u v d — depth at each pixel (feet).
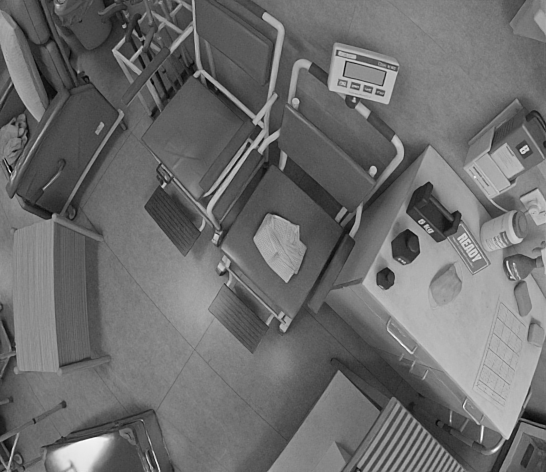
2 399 5.059
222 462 5.070
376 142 3.705
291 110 3.088
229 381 5.330
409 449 2.449
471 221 2.788
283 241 3.954
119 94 6.293
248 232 4.098
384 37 2.405
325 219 4.136
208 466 5.051
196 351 5.412
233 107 6.199
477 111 2.130
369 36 2.531
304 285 3.996
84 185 5.930
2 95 4.005
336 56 2.285
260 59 3.338
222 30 3.397
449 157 2.826
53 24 3.217
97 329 5.442
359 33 2.594
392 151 3.575
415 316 2.634
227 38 3.436
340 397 4.583
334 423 4.513
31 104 3.740
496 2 1.309
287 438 5.158
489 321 2.614
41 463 4.863
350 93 2.500
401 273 2.700
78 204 5.860
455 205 2.813
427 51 2.148
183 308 5.536
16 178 3.712
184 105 4.207
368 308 3.276
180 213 5.211
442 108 2.461
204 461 5.067
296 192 4.194
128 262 5.666
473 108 2.148
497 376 2.506
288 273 3.944
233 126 4.161
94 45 6.443
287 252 3.929
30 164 3.929
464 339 2.590
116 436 4.064
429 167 2.877
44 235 4.057
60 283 4.153
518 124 1.612
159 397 5.257
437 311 2.639
